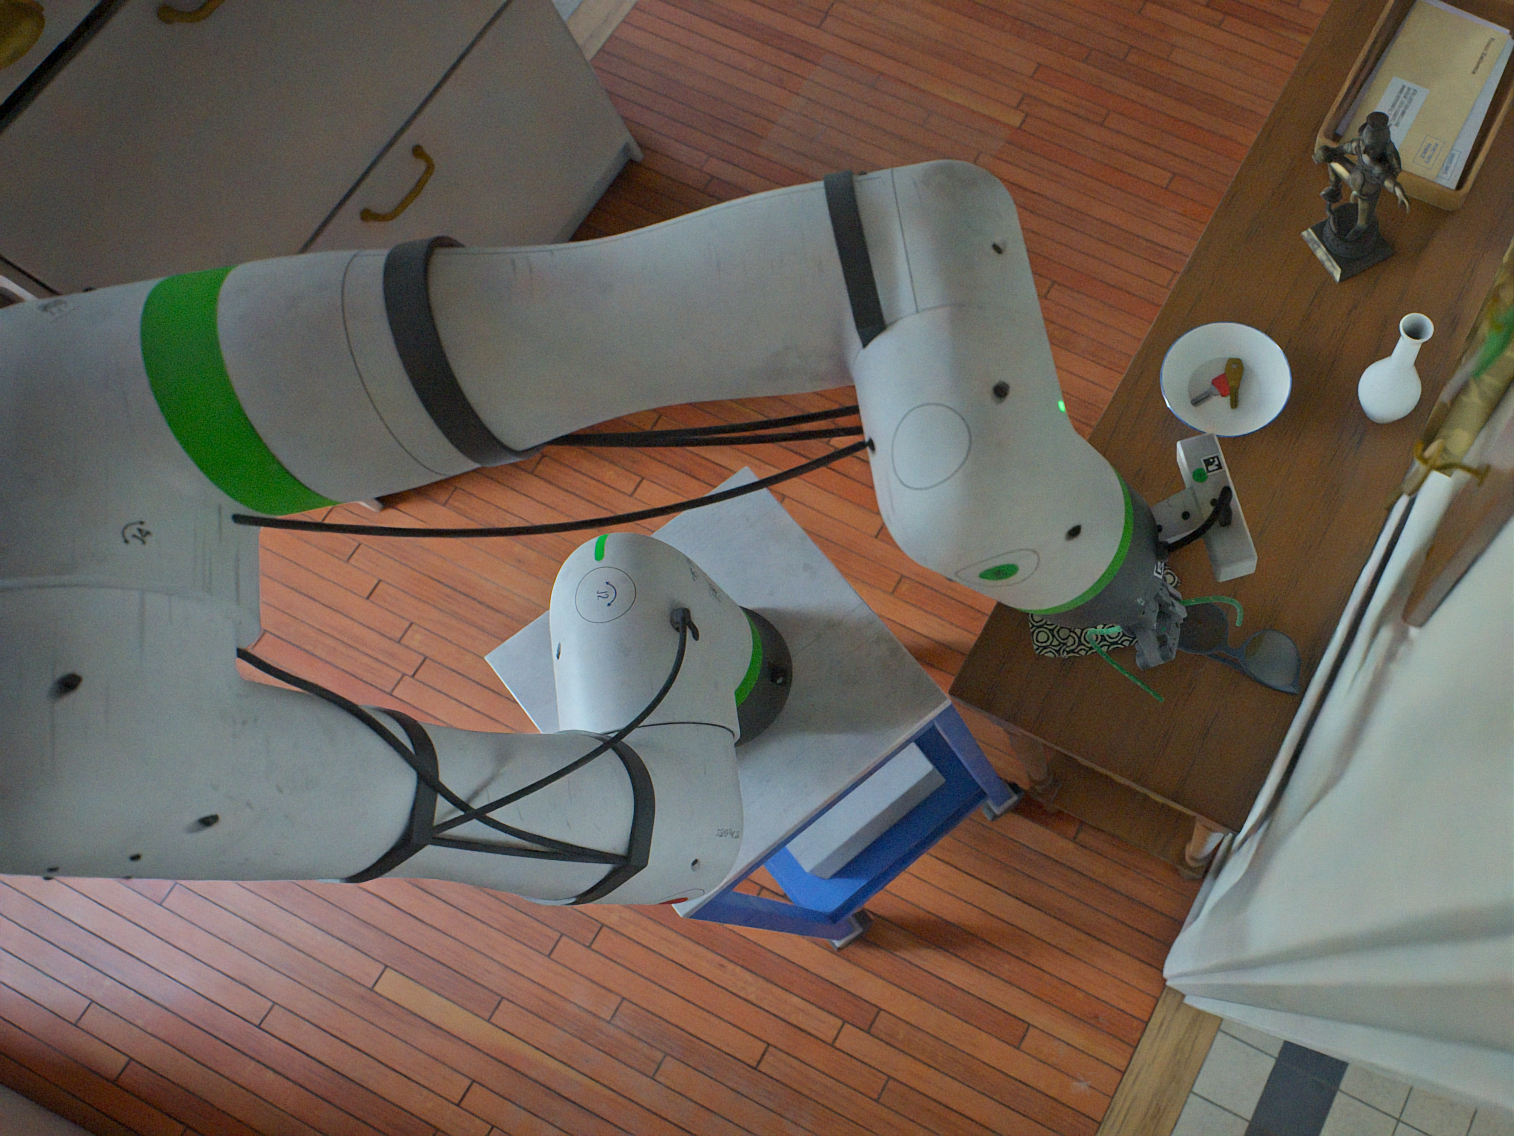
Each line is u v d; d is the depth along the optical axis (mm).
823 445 1987
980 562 540
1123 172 2156
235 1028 1704
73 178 1305
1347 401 1120
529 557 1925
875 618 1156
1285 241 1174
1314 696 1306
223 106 1419
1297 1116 1674
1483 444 649
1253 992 597
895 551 1930
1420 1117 1674
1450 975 200
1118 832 1624
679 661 839
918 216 555
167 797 506
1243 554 671
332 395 530
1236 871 1193
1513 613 309
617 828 775
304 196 1565
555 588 913
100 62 1281
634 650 883
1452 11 1250
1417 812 219
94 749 484
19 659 484
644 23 2253
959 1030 1707
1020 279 573
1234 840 1721
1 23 1172
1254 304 1152
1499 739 176
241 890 1762
